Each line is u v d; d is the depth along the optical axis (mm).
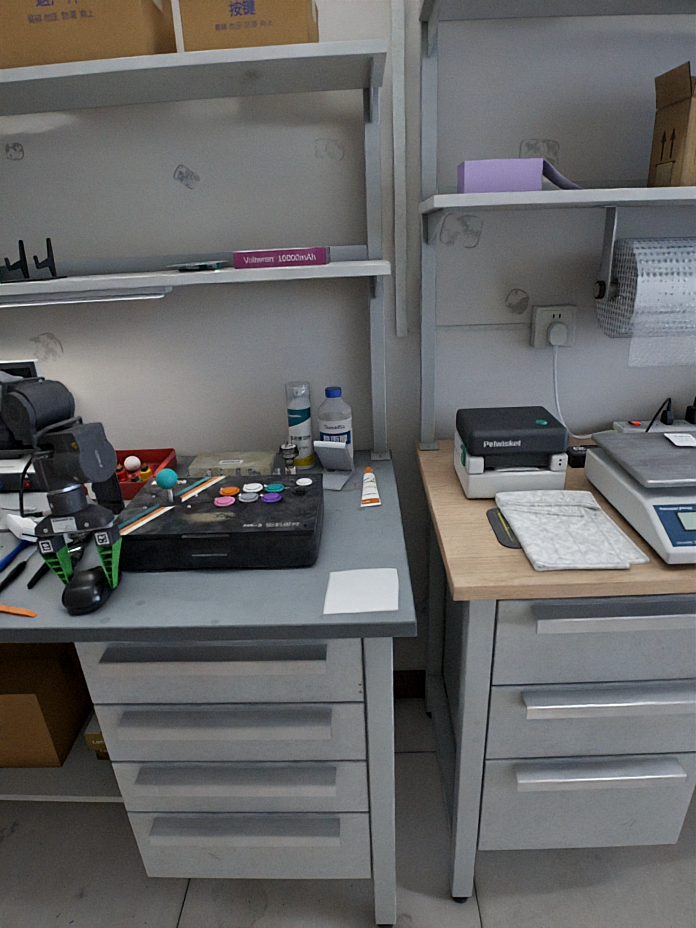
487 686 861
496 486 964
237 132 1069
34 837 1241
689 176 881
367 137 1026
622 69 1012
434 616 1389
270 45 827
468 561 798
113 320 1212
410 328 1200
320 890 1118
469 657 840
